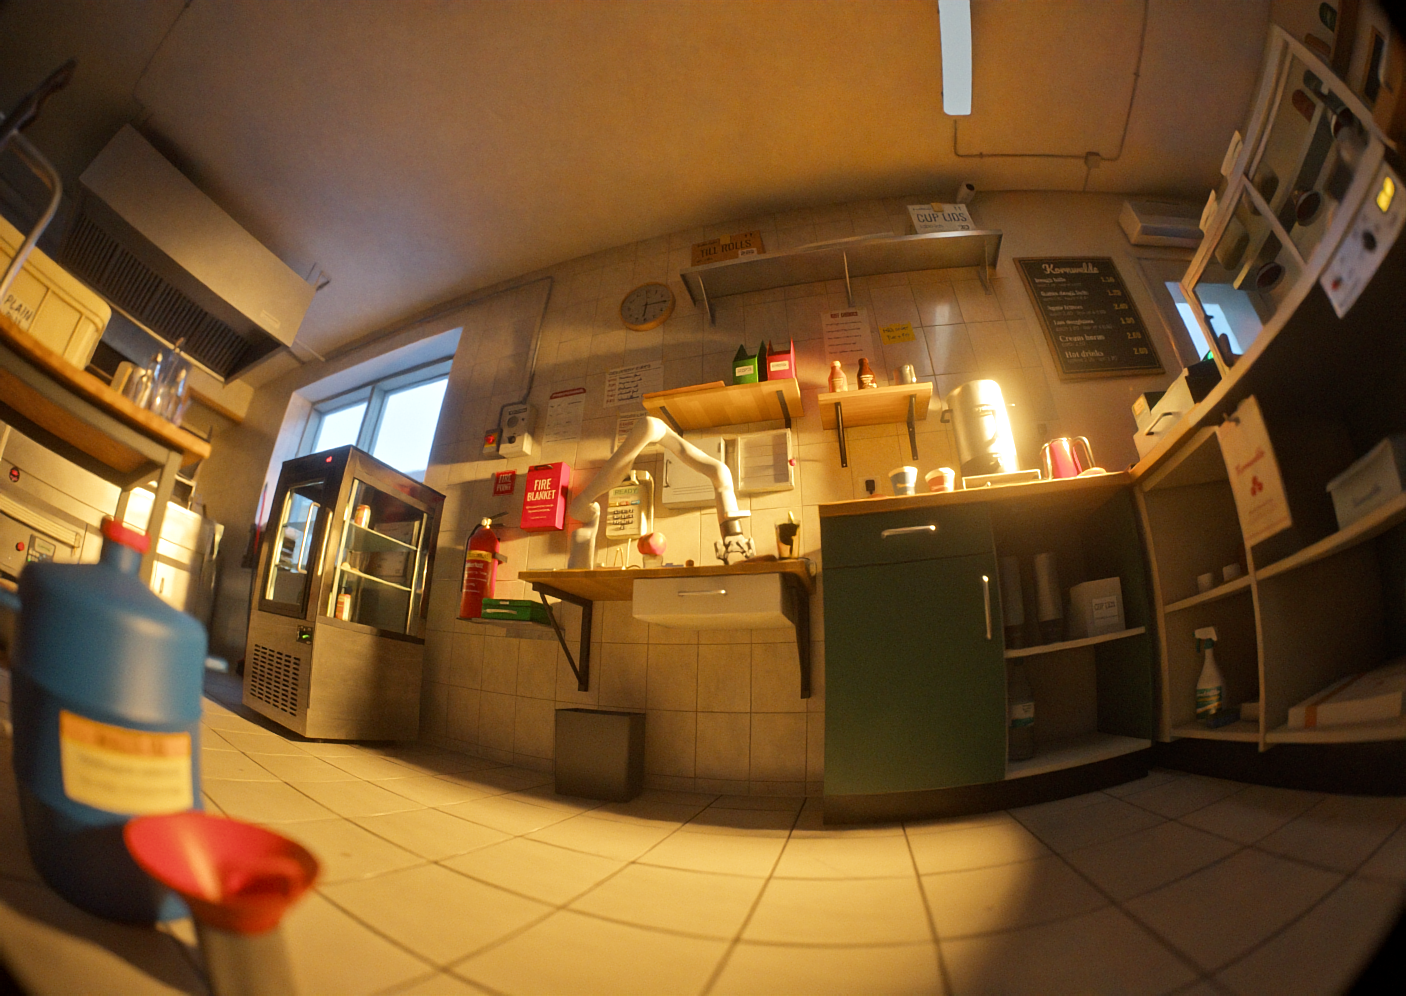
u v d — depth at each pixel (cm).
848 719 122.1
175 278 200.9
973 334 195.6
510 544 229.4
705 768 167.6
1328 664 41.5
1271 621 54.7
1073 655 138.1
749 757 164.8
